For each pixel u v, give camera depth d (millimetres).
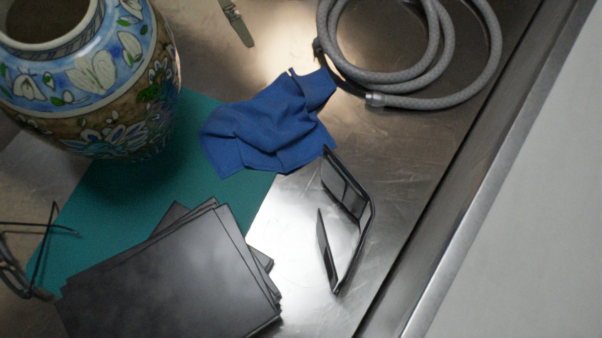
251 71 813
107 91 513
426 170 756
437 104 776
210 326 611
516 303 330
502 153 365
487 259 340
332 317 681
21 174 749
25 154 760
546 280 335
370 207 611
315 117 768
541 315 327
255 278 631
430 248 482
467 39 837
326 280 698
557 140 371
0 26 491
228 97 796
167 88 580
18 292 651
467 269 337
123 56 512
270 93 798
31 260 700
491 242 344
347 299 689
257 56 823
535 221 349
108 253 704
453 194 551
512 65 764
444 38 838
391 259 709
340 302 687
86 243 709
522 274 336
